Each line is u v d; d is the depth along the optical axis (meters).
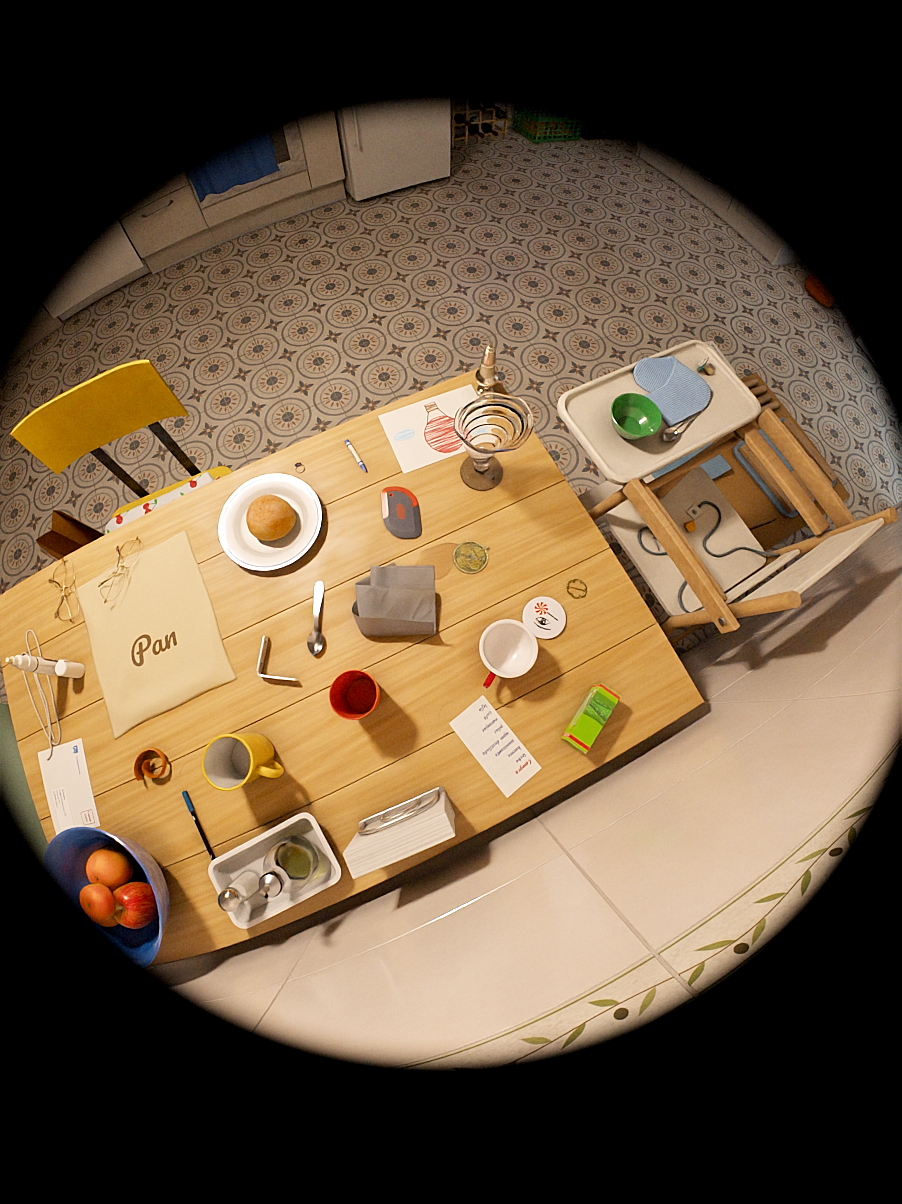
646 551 0.978
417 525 0.790
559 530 0.790
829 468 1.624
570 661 0.723
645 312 1.914
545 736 0.689
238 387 1.804
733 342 1.869
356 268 2.008
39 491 1.682
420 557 0.778
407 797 0.665
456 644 0.732
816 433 1.726
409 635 0.738
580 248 2.048
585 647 0.729
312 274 2.003
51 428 0.867
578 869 0.449
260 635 0.740
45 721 0.696
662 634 0.733
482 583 0.763
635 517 1.002
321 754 0.684
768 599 0.636
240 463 1.693
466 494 0.812
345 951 0.498
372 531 0.793
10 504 1.669
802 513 0.818
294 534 0.788
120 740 0.689
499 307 1.917
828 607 0.896
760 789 0.399
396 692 0.711
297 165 1.841
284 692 0.712
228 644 0.736
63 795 0.658
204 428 1.746
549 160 2.326
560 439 1.708
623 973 0.260
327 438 0.851
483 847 0.660
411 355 1.836
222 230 2.046
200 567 0.777
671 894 0.323
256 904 0.615
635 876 0.379
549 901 0.413
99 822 0.648
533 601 0.746
